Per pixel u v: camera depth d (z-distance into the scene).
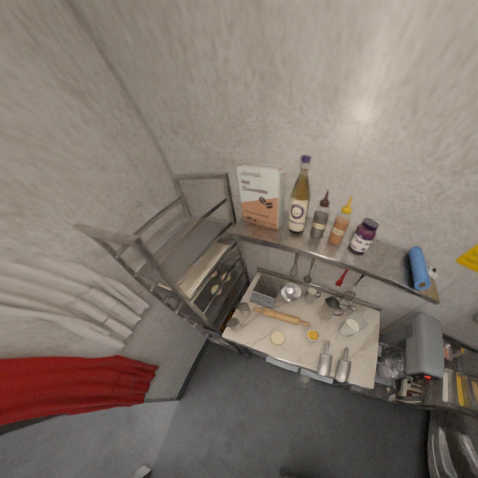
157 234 0.757
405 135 0.323
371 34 0.271
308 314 1.070
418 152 0.337
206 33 0.325
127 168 0.467
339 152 0.410
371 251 0.622
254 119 0.383
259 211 0.587
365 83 0.293
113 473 1.115
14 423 0.455
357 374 0.903
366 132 0.339
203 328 1.417
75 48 0.394
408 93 0.290
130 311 0.710
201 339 1.681
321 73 0.299
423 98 0.291
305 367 0.917
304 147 0.430
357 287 1.016
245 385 1.676
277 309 1.074
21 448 1.209
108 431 1.251
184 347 1.411
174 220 0.830
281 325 1.023
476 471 1.104
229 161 0.541
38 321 0.405
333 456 1.373
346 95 0.306
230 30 0.311
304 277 1.059
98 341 0.550
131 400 0.808
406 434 1.446
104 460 1.151
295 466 1.321
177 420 1.440
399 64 0.278
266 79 0.325
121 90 0.439
